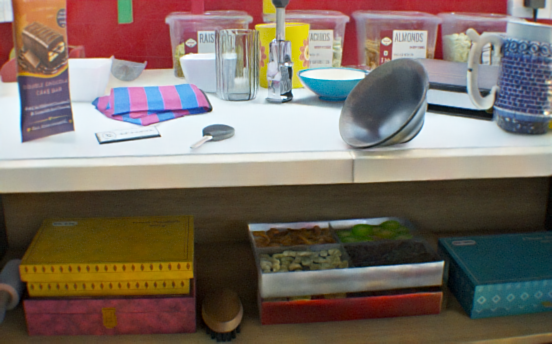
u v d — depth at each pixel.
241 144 0.802
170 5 1.299
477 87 0.846
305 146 0.795
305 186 1.436
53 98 0.817
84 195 1.391
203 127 0.879
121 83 1.193
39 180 0.735
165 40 1.317
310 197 1.444
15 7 0.762
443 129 0.876
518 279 1.131
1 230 1.355
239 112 0.960
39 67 0.795
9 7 1.226
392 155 0.773
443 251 1.274
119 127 0.879
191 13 1.242
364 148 0.764
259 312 1.162
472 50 0.837
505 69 0.837
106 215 1.409
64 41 0.813
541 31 0.804
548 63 0.810
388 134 0.811
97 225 1.202
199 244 1.439
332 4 1.331
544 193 1.502
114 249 1.106
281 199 1.439
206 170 0.752
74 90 1.020
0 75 1.299
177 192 1.411
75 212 1.400
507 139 0.832
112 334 1.084
